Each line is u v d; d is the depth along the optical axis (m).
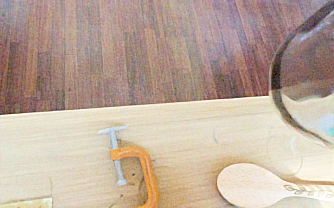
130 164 0.274
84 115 0.281
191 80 1.205
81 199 0.249
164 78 1.171
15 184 0.240
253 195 0.289
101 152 0.271
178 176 0.282
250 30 1.434
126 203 0.258
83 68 1.088
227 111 0.331
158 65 1.189
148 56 1.194
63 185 0.250
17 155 0.249
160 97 1.129
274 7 1.564
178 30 1.299
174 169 0.284
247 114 0.337
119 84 1.102
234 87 1.254
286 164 0.324
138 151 0.267
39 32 1.098
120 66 1.137
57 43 1.100
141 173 0.273
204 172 0.292
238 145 0.316
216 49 1.317
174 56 1.232
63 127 0.271
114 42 1.176
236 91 1.248
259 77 1.320
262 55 1.385
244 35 1.407
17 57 1.032
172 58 1.224
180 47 1.262
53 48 1.087
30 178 0.245
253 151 0.318
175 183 0.279
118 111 0.293
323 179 0.329
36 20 1.116
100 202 0.253
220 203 0.283
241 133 0.324
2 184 0.237
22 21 1.097
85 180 0.257
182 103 0.318
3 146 0.249
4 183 0.238
